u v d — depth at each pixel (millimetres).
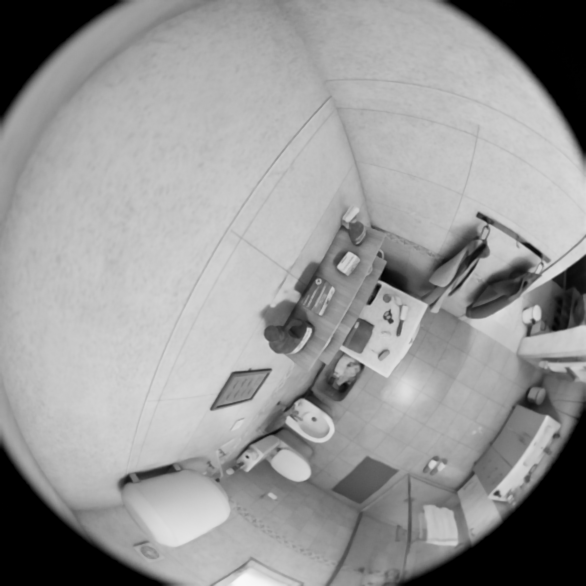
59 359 250
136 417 486
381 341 1370
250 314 743
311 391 2137
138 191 303
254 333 817
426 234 993
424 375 1761
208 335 621
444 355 1715
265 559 502
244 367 876
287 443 1846
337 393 2069
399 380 1877
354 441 1847
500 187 378
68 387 272
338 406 2081
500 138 239
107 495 377
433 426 1497
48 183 150
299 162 585
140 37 98
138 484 475
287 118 464
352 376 2061
